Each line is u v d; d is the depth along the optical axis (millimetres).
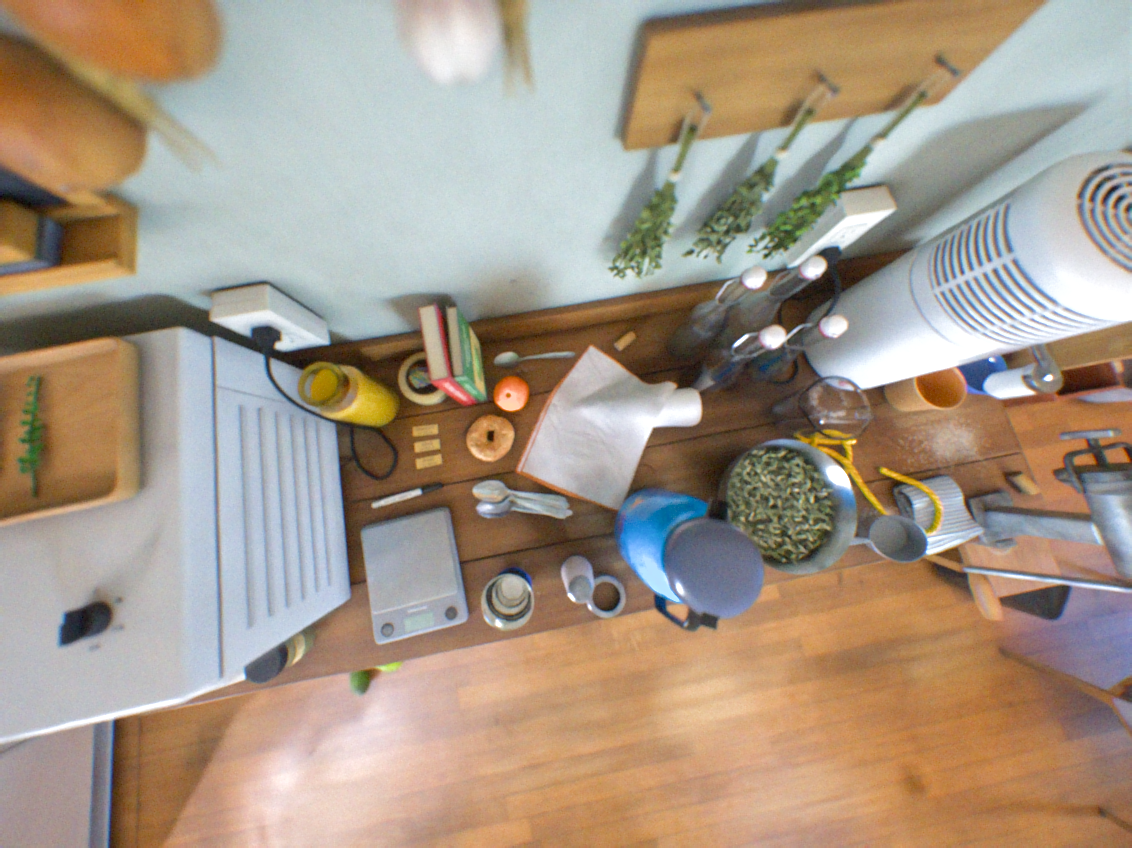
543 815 1316
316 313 528
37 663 342
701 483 664
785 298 730
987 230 408
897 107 333
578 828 1310
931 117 375
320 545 562
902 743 1370
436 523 627
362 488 657
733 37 248
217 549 400
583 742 1361
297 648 564
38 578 356
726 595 373
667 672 1408
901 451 679
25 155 173
